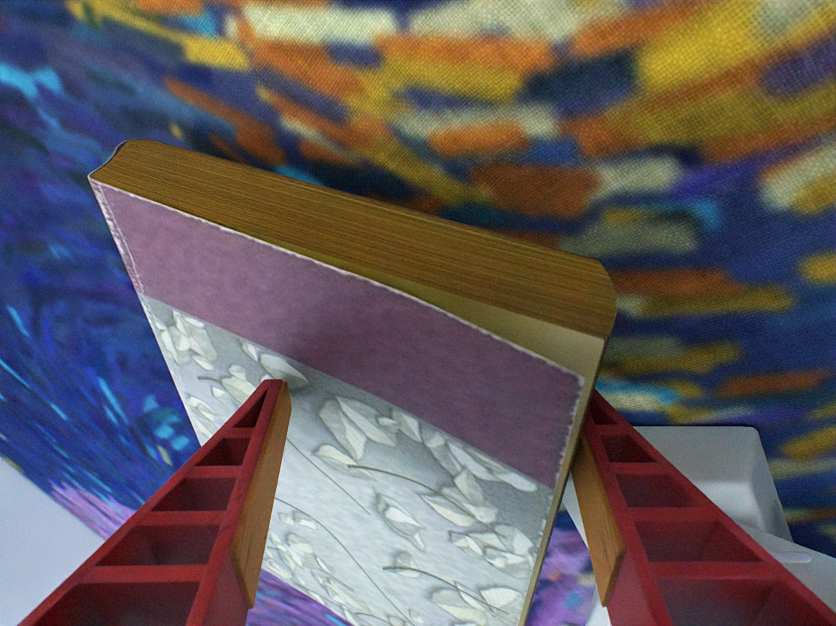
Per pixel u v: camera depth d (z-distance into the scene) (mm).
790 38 90
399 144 131
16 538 468
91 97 166
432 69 117
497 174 125
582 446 117
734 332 124
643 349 136
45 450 410
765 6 88
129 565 101
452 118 121
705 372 133
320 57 126
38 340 293
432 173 132
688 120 102
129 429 315
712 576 91
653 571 92
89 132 176
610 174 114
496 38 108
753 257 112
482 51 110
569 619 232
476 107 118
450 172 130
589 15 99
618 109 106
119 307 235
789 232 107
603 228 122
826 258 107
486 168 125
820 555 125
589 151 113
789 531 149
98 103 166
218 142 155
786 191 103
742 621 98
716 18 92
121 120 166
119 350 260
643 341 135
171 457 314
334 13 119
